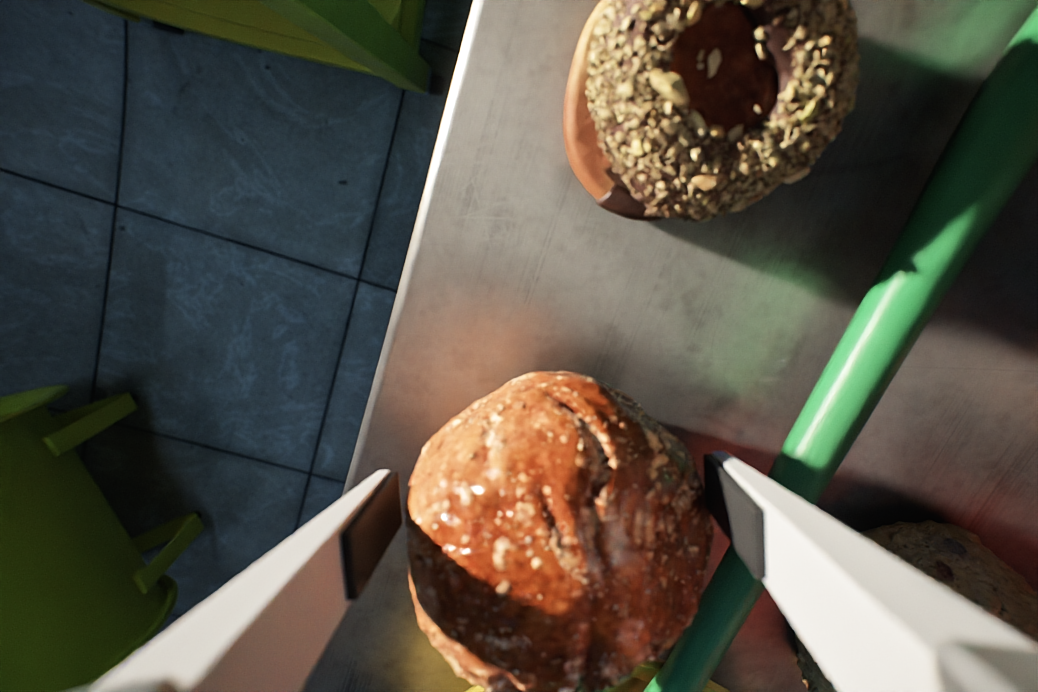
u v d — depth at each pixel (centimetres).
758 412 16.5
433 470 11.8
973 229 12.6
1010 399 16.5
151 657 6.6
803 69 11.1
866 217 14.9
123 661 89.1
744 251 15.1
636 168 11.9
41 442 87.5
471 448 11.3
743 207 12.3
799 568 8.7
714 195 12.0
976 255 15.3
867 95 14.1
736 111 11.5
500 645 10.5
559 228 14.9
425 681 19.2
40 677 84.4
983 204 12.5
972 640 6.0
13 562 82.2
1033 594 16.3
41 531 84.5
